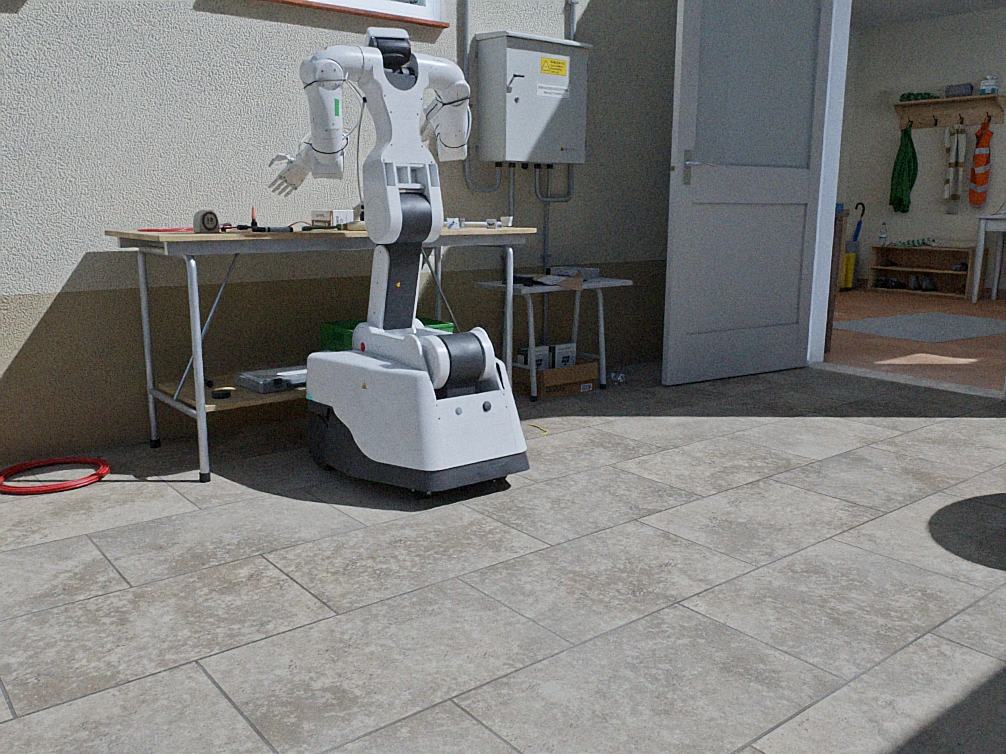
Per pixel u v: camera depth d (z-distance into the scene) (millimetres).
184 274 3087
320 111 2498
